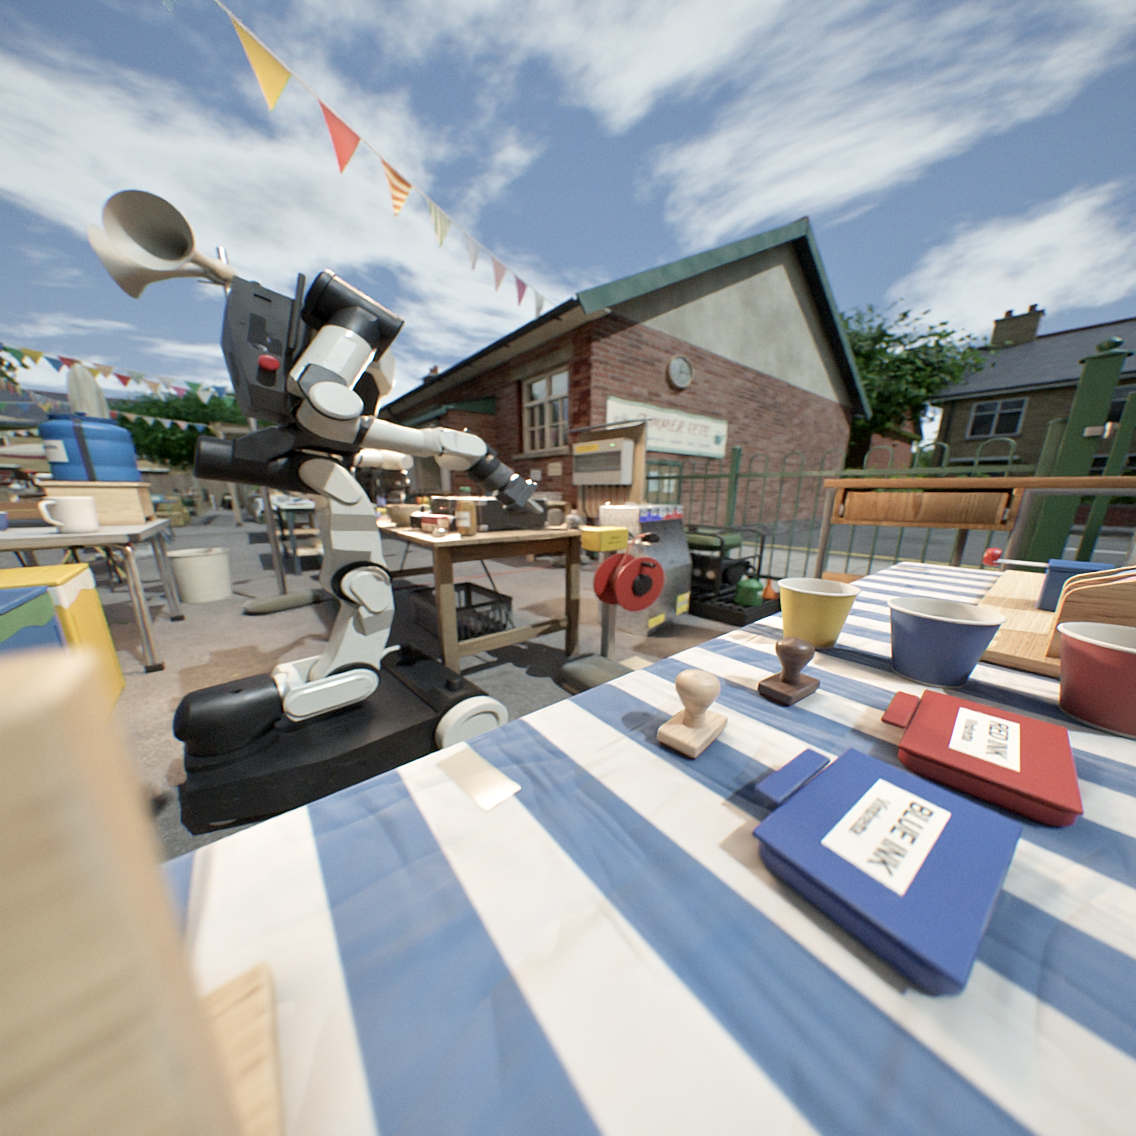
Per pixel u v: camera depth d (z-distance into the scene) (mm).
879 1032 131
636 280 3617
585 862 190
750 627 523
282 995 140
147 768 1039
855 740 286
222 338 833
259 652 1782
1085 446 1637
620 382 4040
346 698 1009
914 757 249
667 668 400
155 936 51
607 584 1421
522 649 1836
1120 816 220
